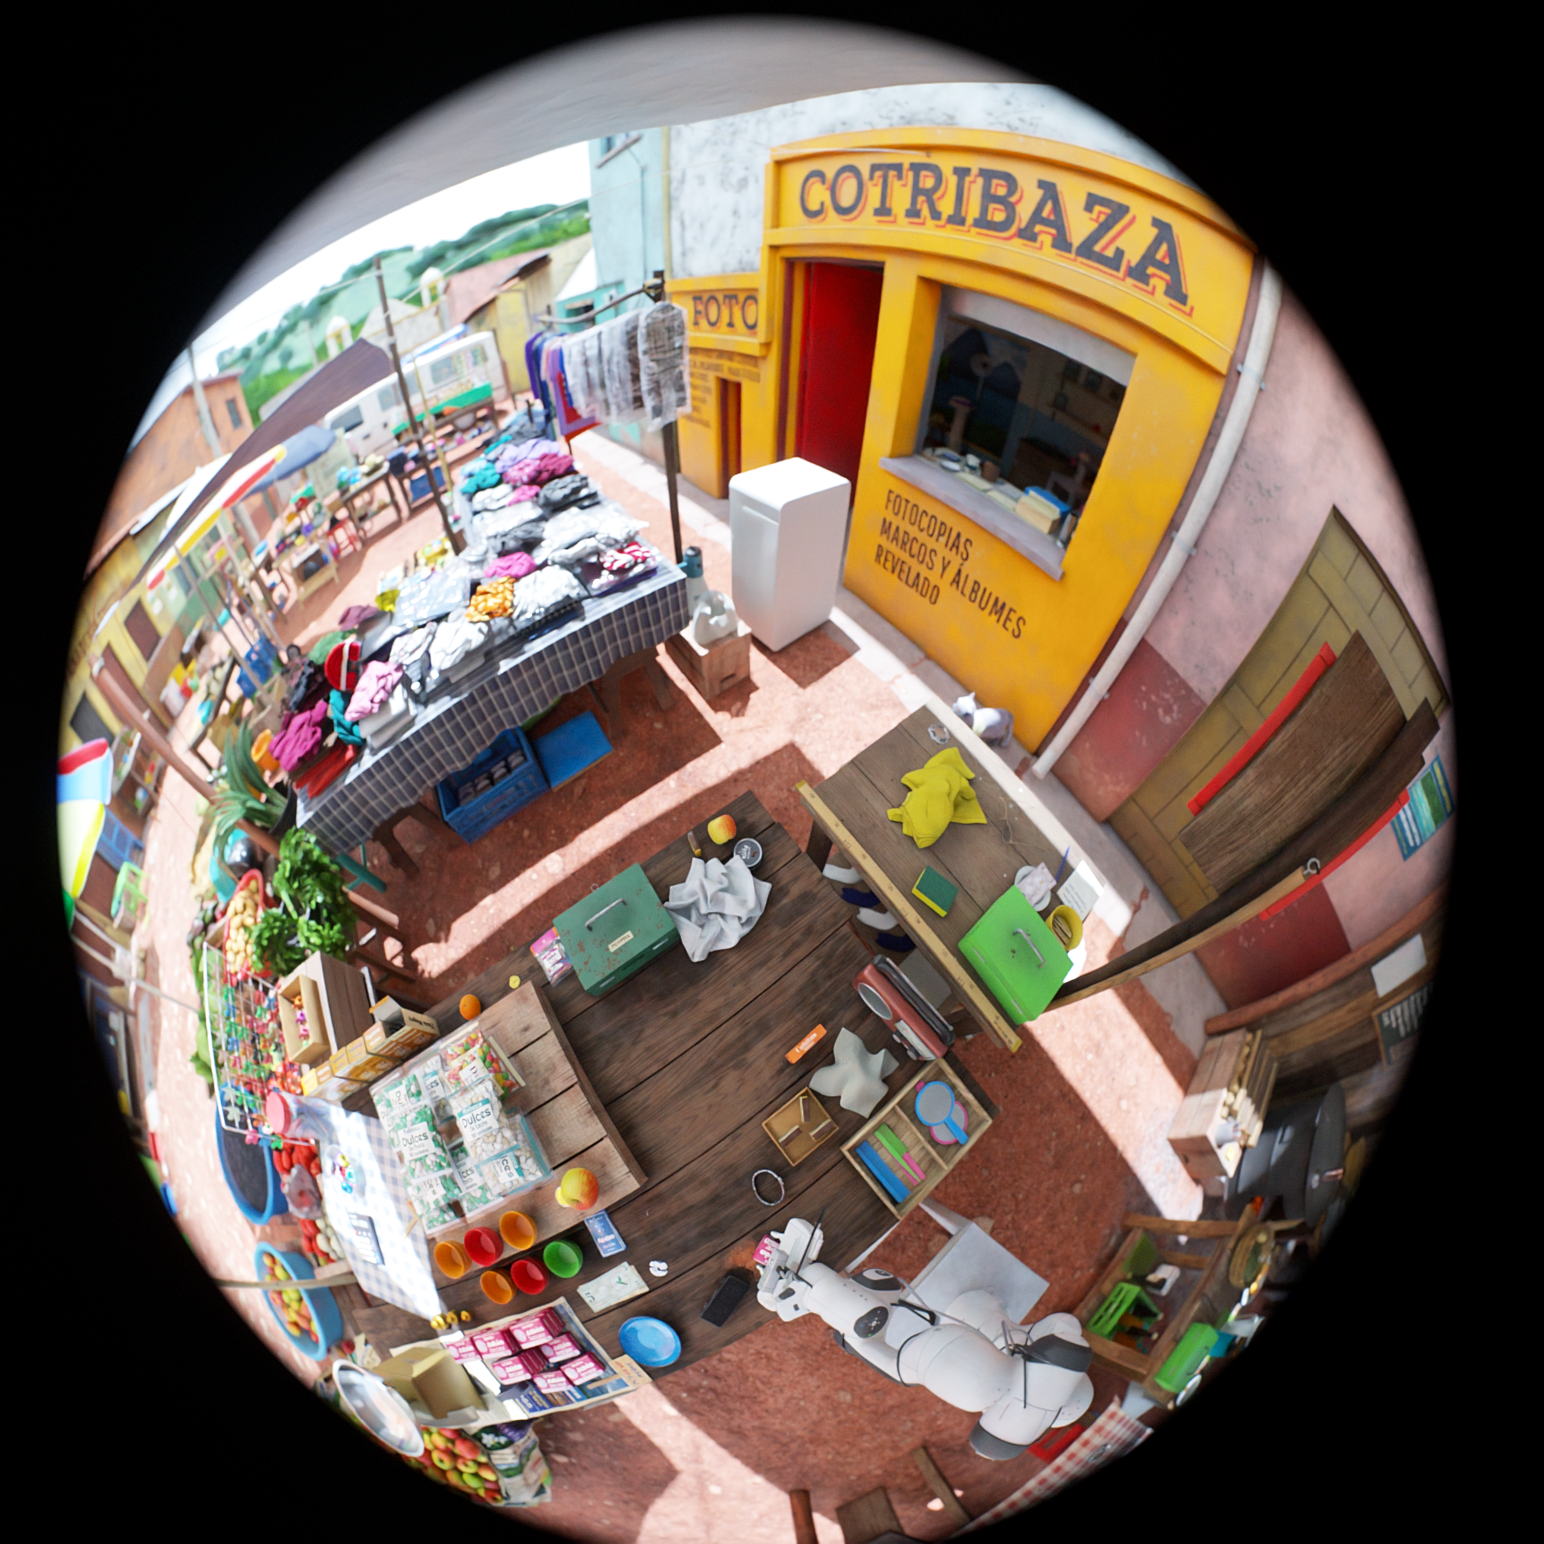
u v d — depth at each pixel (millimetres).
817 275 1771
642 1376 473
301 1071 714
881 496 2237
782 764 2162
